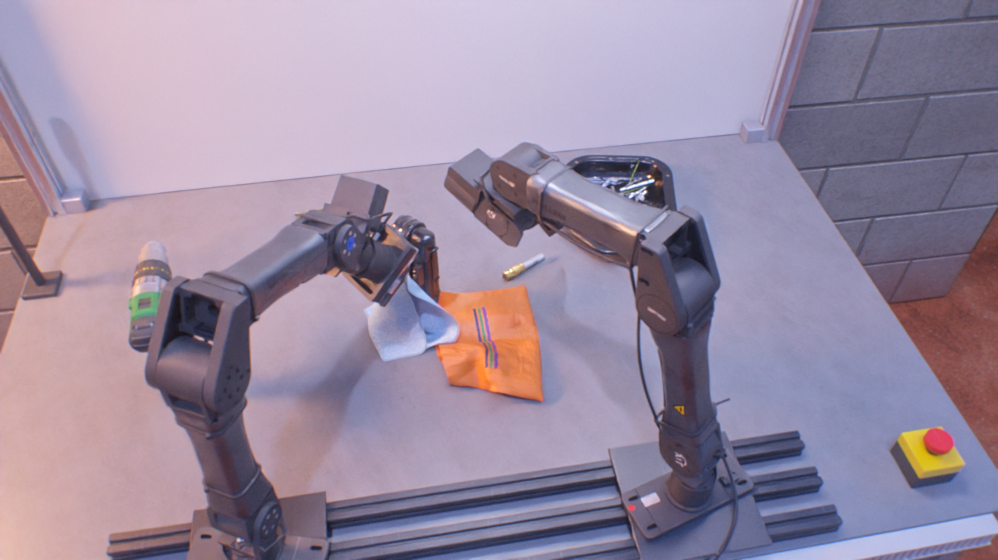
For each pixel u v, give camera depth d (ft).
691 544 3.552
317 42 4.803
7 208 5.612
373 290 3.781
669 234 2.799
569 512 3.680
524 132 5.567
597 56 5.220
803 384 4.318
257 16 4.618
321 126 5.240
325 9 4.661
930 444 3.761
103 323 4.582
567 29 5.037
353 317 4.630
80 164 5.124
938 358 7.740
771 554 3.654
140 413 4.154
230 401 2.654
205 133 5.123
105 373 4.332
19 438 4.039
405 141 5.446
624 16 5.040
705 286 2.923
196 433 2.776
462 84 5.197
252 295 2.686
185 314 2.659
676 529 3.601
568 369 4.379
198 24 4.590
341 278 4.848
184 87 4.862
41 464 3.936
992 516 3.788
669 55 5.311
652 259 2.762
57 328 4.552
